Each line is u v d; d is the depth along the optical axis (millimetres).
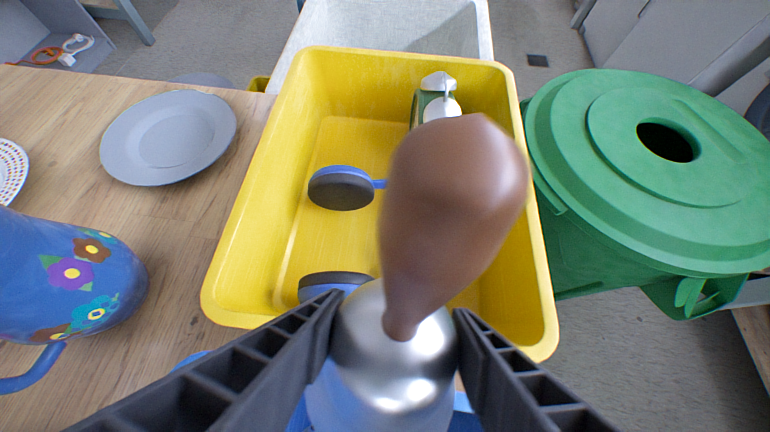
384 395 64
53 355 242
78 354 290
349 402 72
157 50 1880
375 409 66
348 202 342
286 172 331
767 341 929
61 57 1636
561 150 590
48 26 1784
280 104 313
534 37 2051
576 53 1973
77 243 242
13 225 200
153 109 433
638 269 576
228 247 234
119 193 380
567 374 1046
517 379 51
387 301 54
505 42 2014
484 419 60
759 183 562
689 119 640
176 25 2017
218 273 223
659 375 1052
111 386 278
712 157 578
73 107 452
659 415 993
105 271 255
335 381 74
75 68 1663
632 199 537
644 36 1364
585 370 1054
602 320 1139
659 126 811
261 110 459
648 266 536
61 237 232
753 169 566
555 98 665
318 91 406
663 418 990
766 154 599
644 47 1356
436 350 68
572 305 1164
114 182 388
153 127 430
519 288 249
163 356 291
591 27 1915
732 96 1020
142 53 1862
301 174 376
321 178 310
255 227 271
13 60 1662
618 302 1174
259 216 277
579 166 571
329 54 365
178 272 332
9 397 272
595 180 556
